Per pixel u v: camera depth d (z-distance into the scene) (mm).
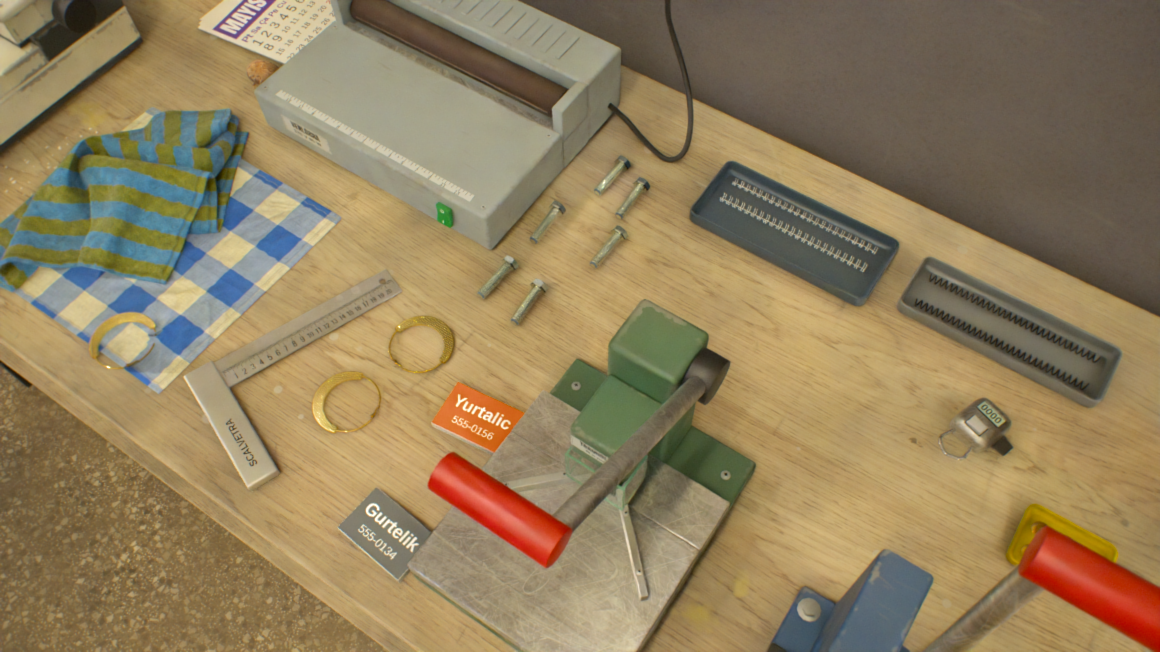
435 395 1012
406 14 1173
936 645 604
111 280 1091
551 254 1105
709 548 924
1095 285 1113
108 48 1241
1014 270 1087
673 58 1240
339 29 1201
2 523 1865
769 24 1105
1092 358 1024
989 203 1113
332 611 1770
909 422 990
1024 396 1004
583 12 1275
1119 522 933
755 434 985
